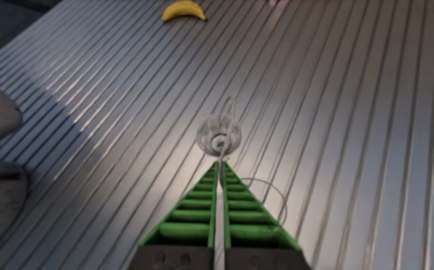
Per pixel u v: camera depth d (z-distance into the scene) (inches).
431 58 13.86
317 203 10.57
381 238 9.53
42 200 12.66
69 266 10.69
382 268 9.01
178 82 15.85
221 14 19.24
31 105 16.90
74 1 24.20
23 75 18.78
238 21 18.42
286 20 17.63
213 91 14.98
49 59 19.55
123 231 11.50
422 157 10.96
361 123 12.32
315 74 14.50
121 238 11.05
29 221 12.13
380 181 10.89
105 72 17.50
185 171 12.34
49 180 13.26
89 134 14.60
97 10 22.50
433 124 11.89
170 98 15.20
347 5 17.52
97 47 19.32
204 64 16.41
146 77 16.57
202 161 12.97
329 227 10.00
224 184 4.41
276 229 2.88
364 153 11.60
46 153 14.30
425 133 11.54
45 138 14.95
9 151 14.90
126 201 11.94
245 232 2.89
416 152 11.12
